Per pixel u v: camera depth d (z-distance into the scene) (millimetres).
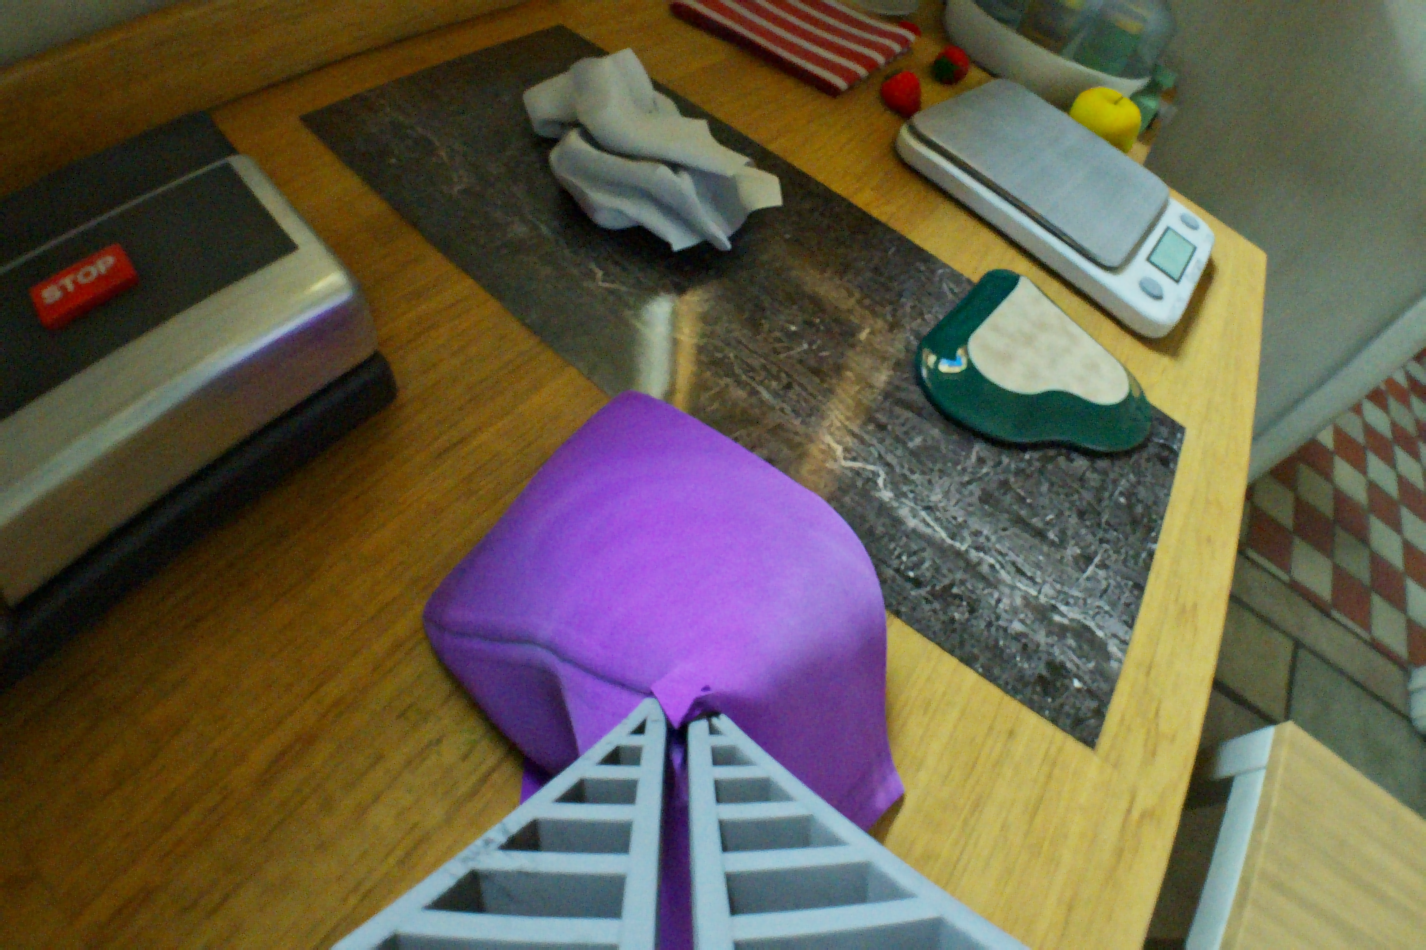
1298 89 823
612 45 437
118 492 132
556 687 137
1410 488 1868
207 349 146
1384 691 1311
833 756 158
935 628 236
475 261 281
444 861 146
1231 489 332
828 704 151
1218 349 414
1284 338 1026
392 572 191
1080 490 300
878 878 63
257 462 175
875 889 63
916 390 310
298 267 172
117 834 114
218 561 171
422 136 323
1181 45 881
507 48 398
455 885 52
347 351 187
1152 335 385
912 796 196
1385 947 287
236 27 277
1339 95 796
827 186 395
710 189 331
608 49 432
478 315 265
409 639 181
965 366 309
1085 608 259
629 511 160
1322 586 1476
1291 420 1077
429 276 270
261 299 161
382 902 133
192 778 132
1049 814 202
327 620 174
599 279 297
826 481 265
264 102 305
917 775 201
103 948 96
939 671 227
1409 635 1450
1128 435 322
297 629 169
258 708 151
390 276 263
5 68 190
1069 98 652
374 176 295
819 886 64
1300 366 1034
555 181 330
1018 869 187
